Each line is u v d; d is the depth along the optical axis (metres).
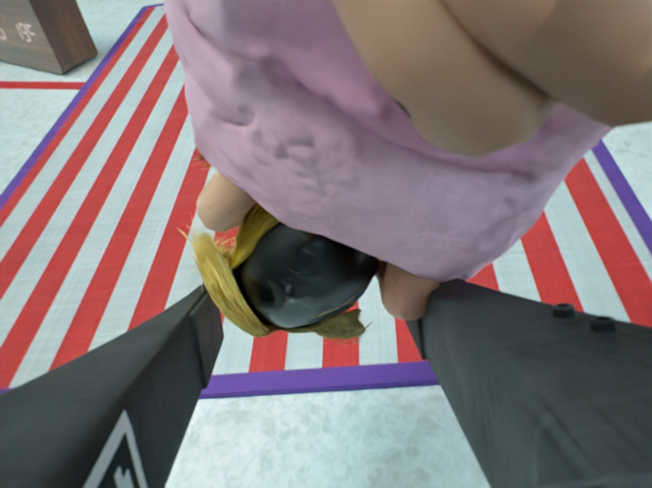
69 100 0.452
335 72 0.073
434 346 0.119
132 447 0.084
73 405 0.081
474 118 0.055
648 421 0.057
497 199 0.091
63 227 0.315
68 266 0.289
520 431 0.067
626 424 0.057
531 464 0.065
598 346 0.078
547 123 0.077
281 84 0.080
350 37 0.057
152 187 0.332
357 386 0.212
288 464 0.196
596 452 0.054
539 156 0.082
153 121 0.394
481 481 0.182
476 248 0.100
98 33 0.561
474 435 0.092
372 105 0.074
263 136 0.087
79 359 0.103
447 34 0.050
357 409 0.208
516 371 0.074
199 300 0.141
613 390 0.064
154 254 0.286
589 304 0.222
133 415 0.087
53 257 0.296
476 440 0.091
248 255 0.128
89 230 0.309
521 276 0.238
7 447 0.070
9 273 0.292
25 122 0.434
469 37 0.050
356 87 0.073
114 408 0.082
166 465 0.099
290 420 0.209
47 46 0.473
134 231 0.302
